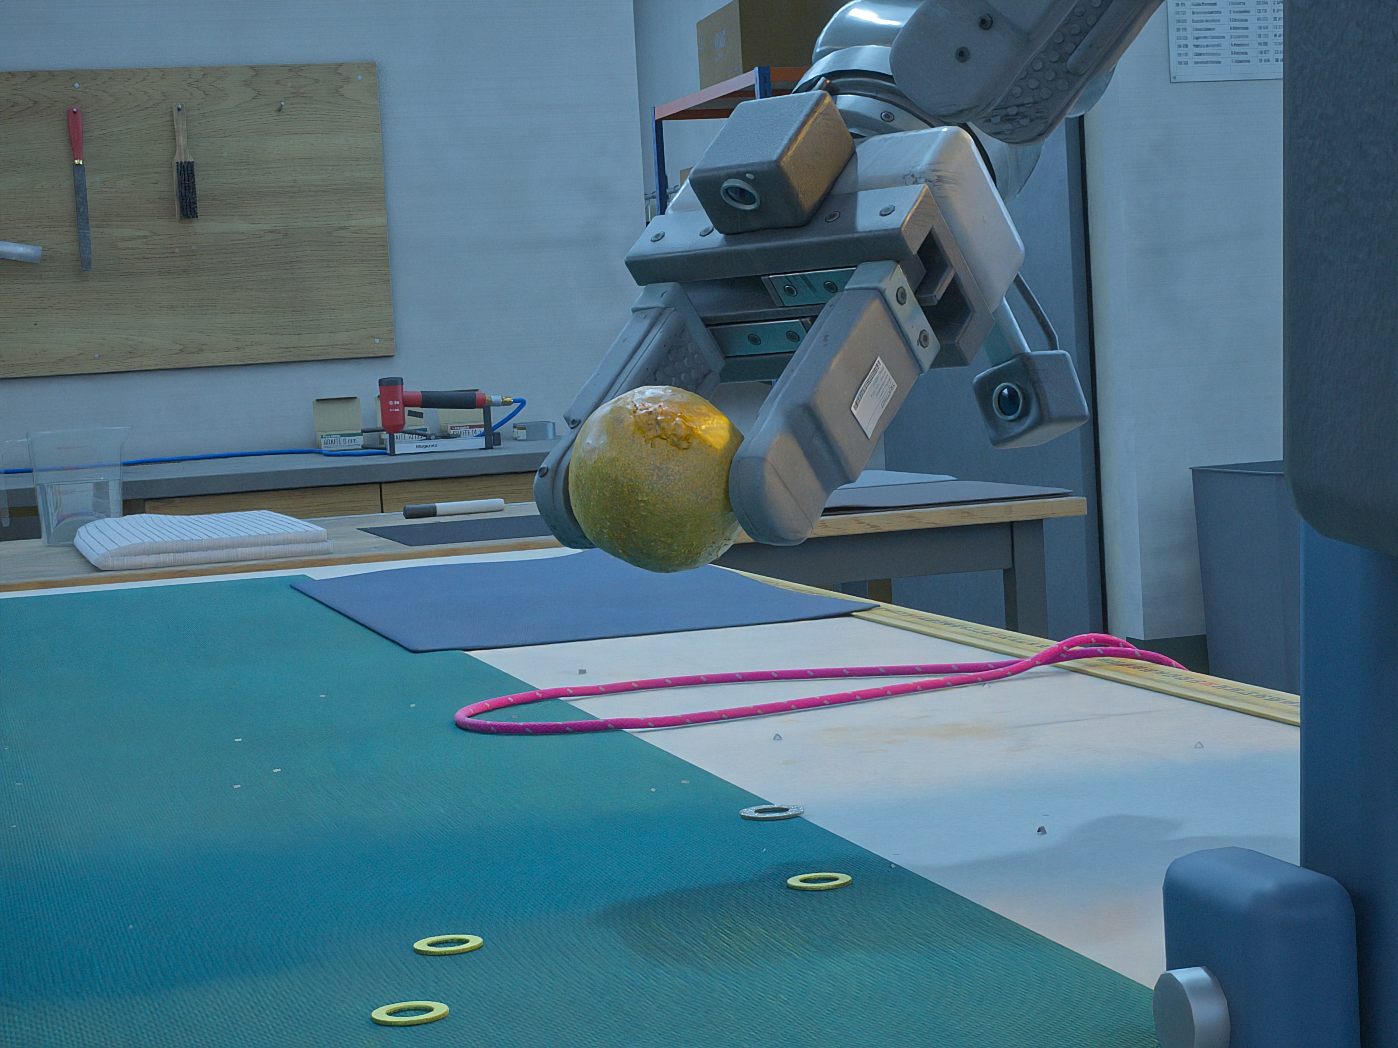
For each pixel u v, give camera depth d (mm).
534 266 5943
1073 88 655
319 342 5796
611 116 5977
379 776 883
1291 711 902
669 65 10334
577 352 5982
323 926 652
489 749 929
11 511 5557
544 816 789
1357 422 229
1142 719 919
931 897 645
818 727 944
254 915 670
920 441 7463
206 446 5755
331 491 4926
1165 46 6361
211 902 690
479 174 5897
